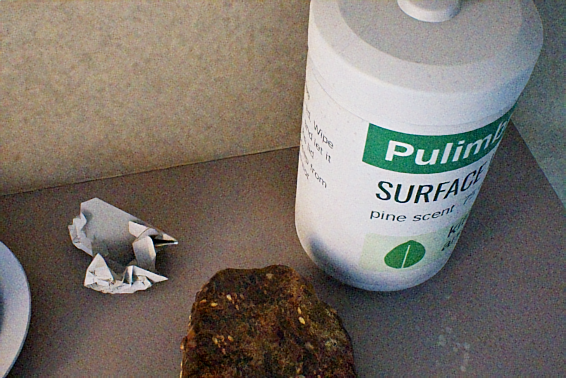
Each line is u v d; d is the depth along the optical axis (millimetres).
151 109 468
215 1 411
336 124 353
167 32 421
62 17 394
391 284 447
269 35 442
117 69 434
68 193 501
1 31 391
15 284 436
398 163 350
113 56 425
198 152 515
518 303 457
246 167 521
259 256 473
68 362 422
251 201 502
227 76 462
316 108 365
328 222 419
